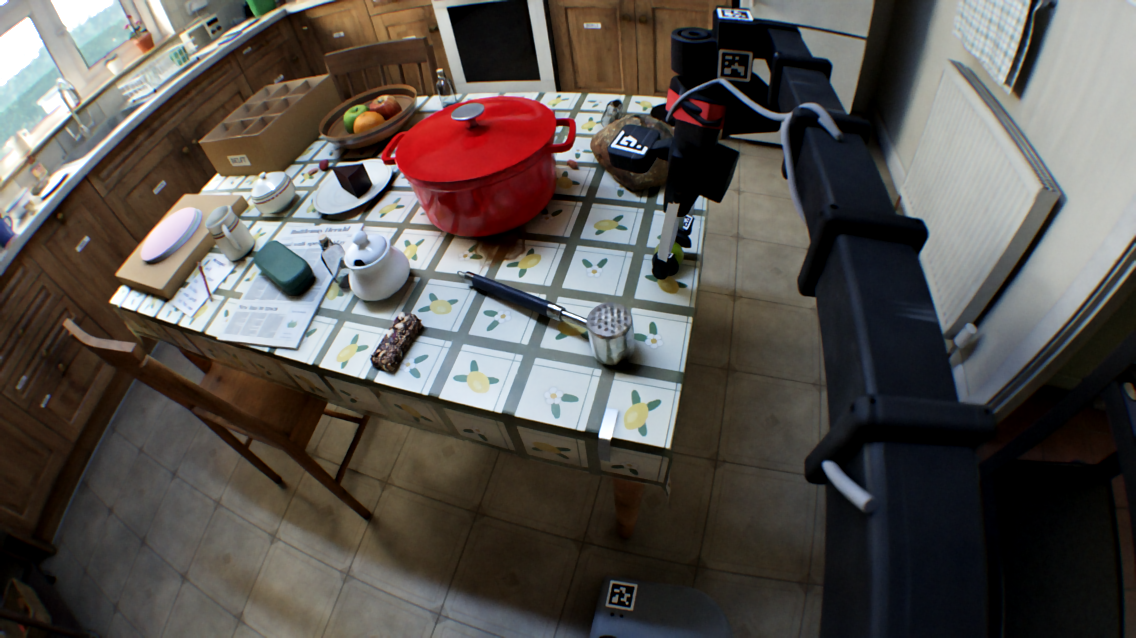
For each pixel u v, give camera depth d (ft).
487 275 2.349
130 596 3.743
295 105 3.326
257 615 3.639
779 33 1.114
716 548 3.601
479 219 2.314
